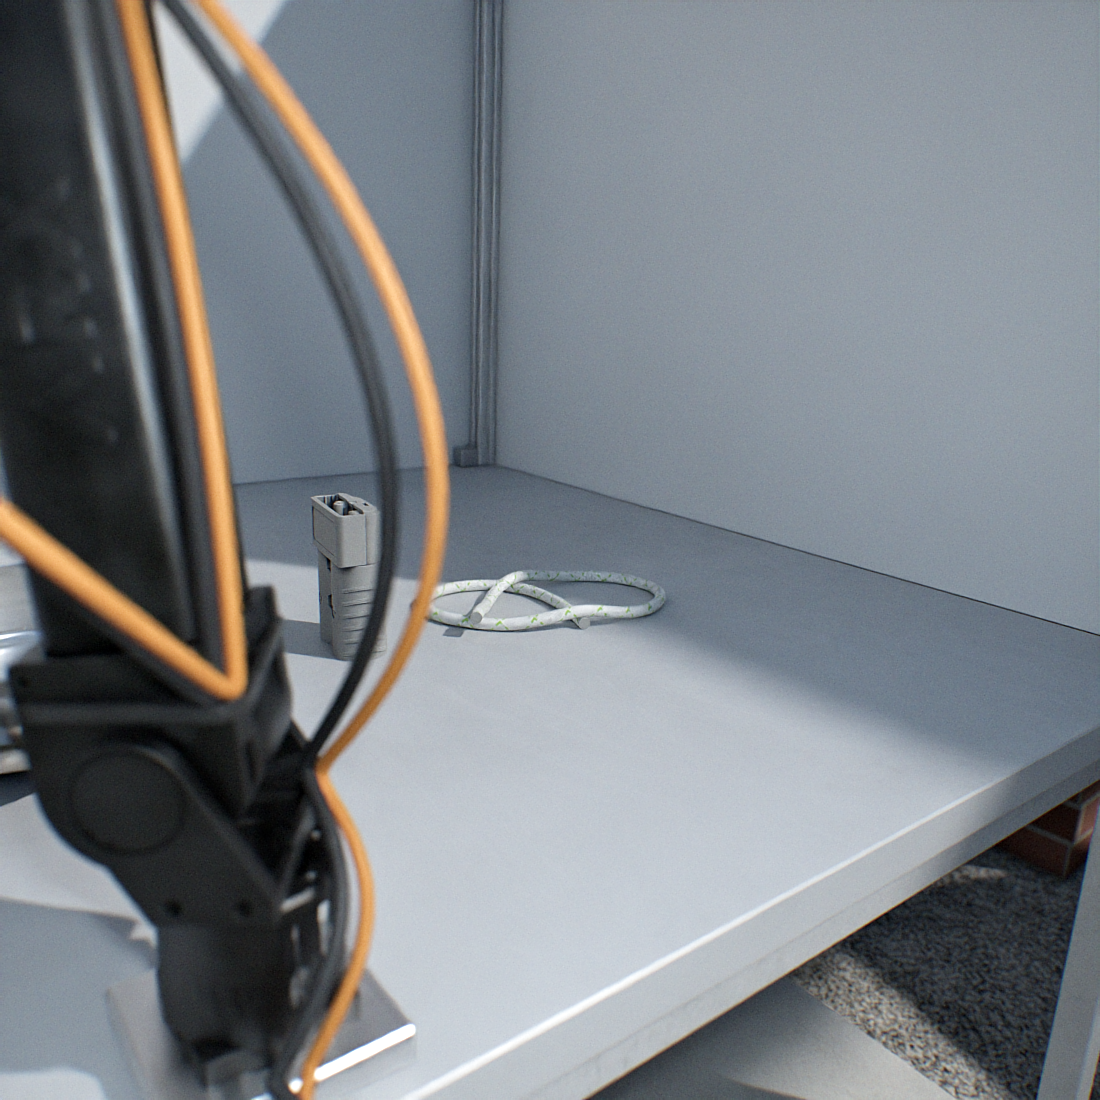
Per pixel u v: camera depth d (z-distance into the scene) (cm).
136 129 21.1
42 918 39.2
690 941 39.2
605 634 74.5
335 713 29.4
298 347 126.7
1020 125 77.8
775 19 95.3
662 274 112.8
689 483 113.9
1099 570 77.6
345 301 22.3
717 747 56.3
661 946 38.8
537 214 130.3
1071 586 79.6
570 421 130.7
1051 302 77.8
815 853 45.7
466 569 90.7
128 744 25.6
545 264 130.4
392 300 22.3
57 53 22.3
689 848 45.8
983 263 81.8
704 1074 96.2
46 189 23.1
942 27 81.9
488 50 130.3
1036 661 72.0
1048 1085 83.0
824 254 94.5
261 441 126.6
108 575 25.7
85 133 22.8
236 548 29.6
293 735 33.5
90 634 26.1
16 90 22.4
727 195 103.3
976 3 79.3
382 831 46.3
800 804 50.2
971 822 52.7
